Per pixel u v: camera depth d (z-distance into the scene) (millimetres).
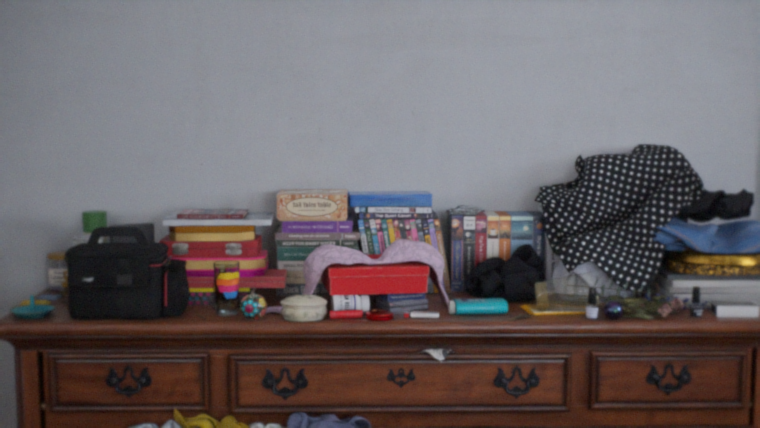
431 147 2747
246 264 2486
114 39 2696
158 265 2315
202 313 2403
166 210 2752
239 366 2316
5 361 2791
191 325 2307
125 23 2692
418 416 2369
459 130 2743
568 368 2330
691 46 2730
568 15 2713
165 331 2305
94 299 2321
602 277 2506
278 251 2597
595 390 2361
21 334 2301
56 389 2334
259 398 2326
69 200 2743
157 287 2326
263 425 2330
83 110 2716
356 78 2721
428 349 2333
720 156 2766
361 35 2708
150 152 2733
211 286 2489
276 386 2323
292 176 2748
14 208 2743
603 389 2360
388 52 2715
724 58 2735
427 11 2704
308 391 2326
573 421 2378
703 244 2480
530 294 2511
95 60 2701
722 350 2357
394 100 2730
